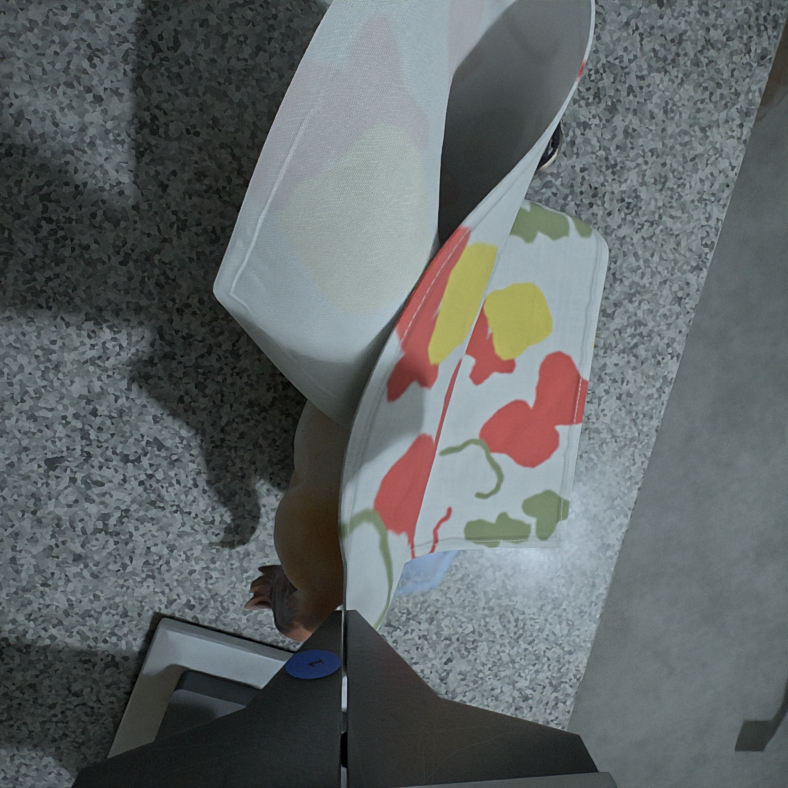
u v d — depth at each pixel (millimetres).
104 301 256
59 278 251
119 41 239
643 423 309
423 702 85
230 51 247
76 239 250
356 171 118
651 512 1302
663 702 1399
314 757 71
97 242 251
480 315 282
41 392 258
